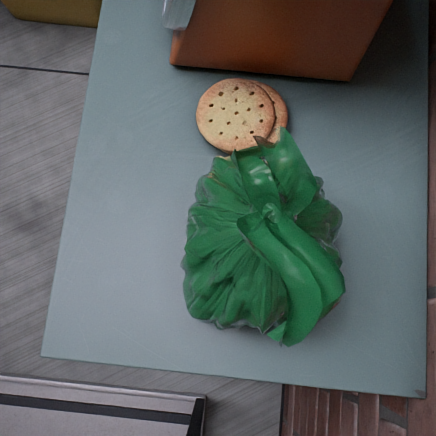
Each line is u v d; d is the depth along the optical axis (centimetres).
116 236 42.9
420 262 42.4
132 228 43.0
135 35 47.3
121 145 44.8
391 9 48.0
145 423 111.1
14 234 124.4
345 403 63.4
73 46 136.3
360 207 43.5
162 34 47.3
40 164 128.6
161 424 111.0
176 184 43.9
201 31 39.9
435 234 42.1
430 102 46.0
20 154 129.2
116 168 44.3
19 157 129.0
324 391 76.5
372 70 46.5
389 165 44.4
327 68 43.3
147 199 43.6
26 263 122.7
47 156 129.1
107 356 40.6
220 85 43.8
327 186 44.0
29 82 133.8
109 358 40.6
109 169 44.2
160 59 46.7
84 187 43.9
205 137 42.9
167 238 42.8
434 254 41.9
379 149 44.8
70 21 135.3
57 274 42.1
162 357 40.6
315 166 44.4
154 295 41.7
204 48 42.3
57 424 111.0
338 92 46.0
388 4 34.7
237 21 38.2
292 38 39.6
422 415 40.6
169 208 43.5
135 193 43.8
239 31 39.4
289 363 40.5
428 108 46.4
